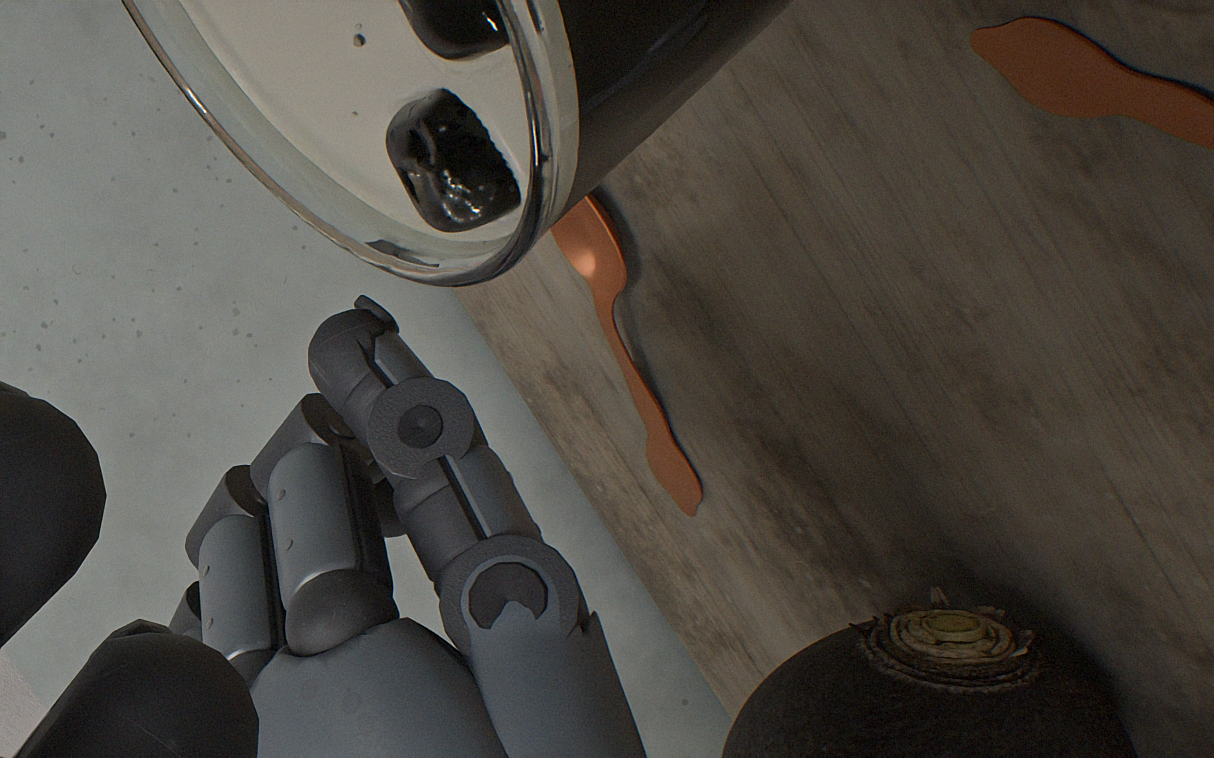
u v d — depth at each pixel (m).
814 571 0.486
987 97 0.337
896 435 0.422
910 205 0.371
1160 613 0.387
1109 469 0.372
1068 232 0.342
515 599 0.318
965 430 0.401
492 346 0.553
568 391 0.533
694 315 0.457
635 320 0.480
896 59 0.350
